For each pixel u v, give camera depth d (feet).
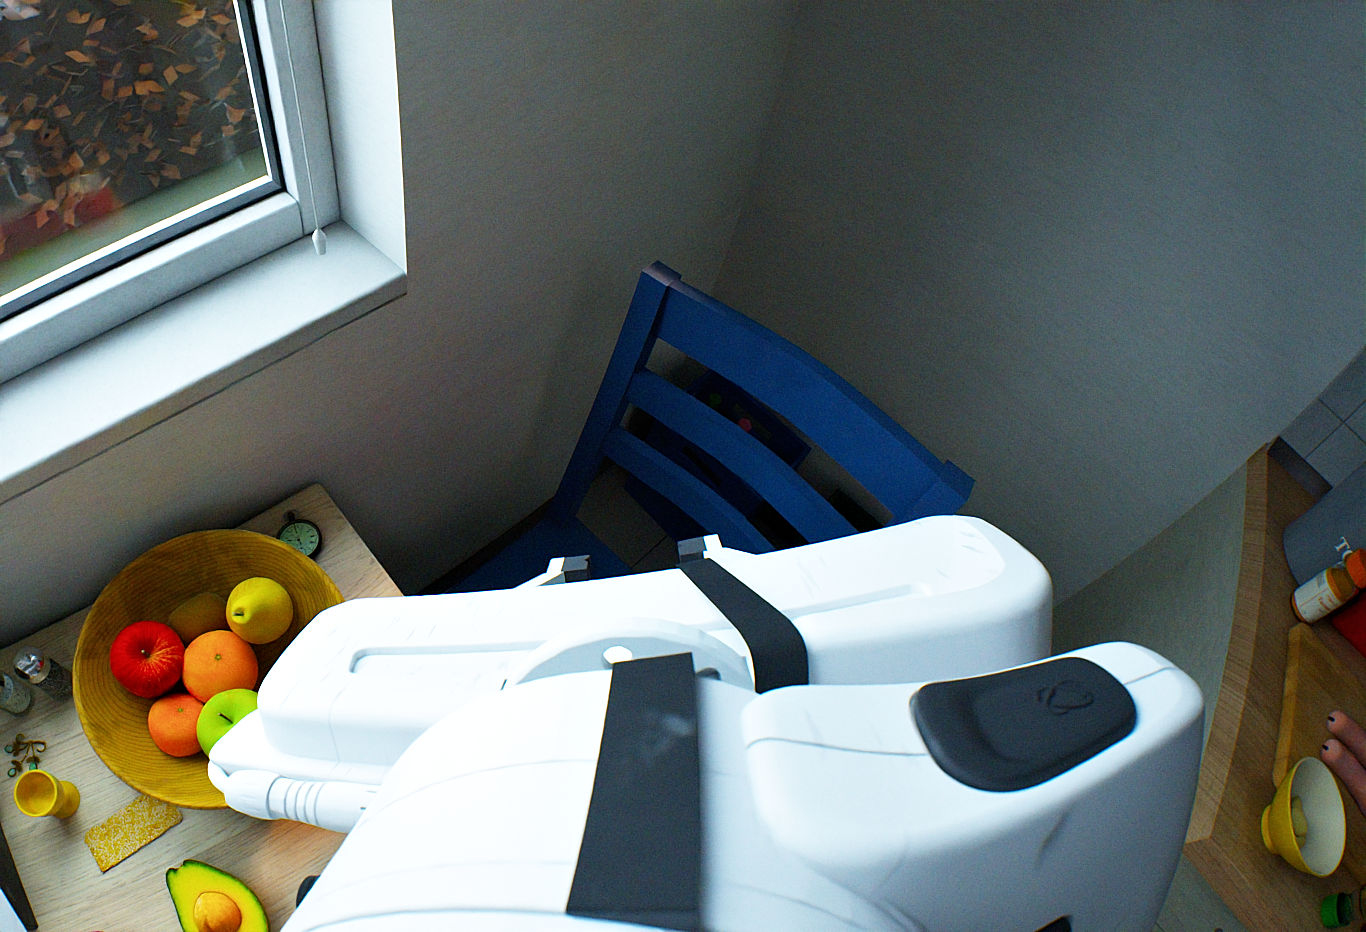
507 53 1.801
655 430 4.121
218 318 2.120
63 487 1.904
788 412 1.843
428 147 1.864
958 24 1.877
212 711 1.668
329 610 0.656
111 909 1.465
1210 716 0.643
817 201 2.991
